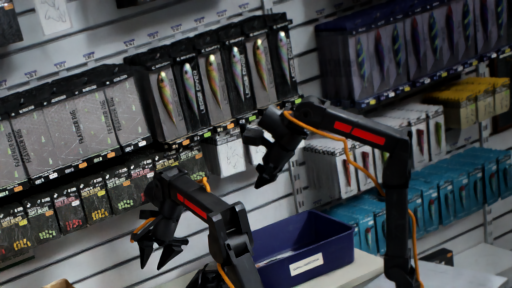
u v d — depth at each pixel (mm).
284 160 1836
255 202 2480
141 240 1815
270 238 2377
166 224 1806
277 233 2380
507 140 2861
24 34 2010
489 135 2822
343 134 1731
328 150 2362
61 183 2081
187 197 1663
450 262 2727
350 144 2337
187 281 2399
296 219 2388
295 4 2312
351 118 1712
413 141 2436
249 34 2066
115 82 1954
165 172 1741
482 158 2663
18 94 1995
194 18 2192
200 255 2456
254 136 1833
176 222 1817
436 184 2557
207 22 2213
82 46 2084
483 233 2966
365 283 2191
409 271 1893
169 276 2433
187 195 1662
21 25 1999
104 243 2303
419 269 2036
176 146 2082
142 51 2159
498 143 2847
